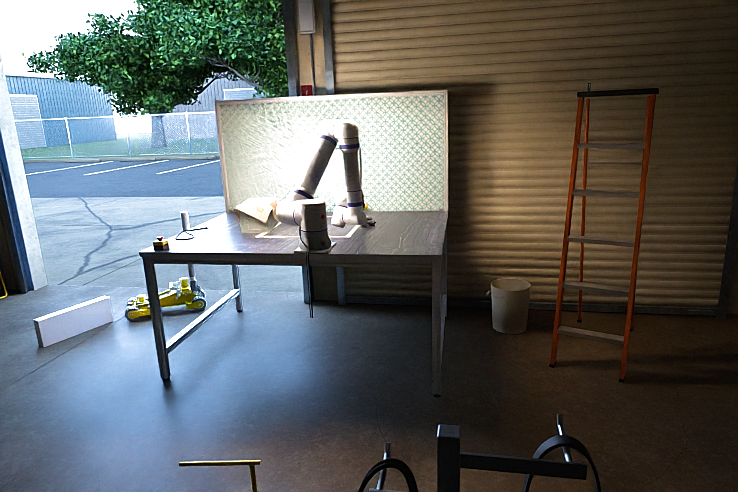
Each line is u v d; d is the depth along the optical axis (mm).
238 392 3329
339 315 4517
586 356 3612
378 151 4150
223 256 3181
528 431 2812
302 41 4336
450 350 3784
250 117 4265
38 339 4130
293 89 4352
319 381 3424
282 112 4208
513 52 3989
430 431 2847
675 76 3815
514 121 4117
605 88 3930
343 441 2792
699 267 4113
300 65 4389
